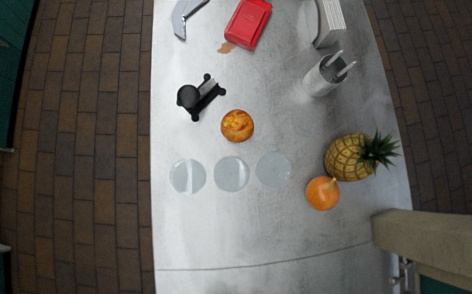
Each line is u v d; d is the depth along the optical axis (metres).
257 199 0.581
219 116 0.683
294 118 0.682
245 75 0.739
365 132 0.658
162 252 0.510
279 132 0.664
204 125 0.671
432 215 0.405
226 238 0.533
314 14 0.754
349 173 0.507
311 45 0.785
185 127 0.667
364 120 0.675
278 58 0.764
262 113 0.688
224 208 0.570
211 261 0.503
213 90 0.705
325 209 0.516
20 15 1.593
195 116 0.671
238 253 0.514
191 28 0.804
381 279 0.455
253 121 0.678
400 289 0.411
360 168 0.497
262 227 0.546
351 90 0.718
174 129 0.663
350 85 0.725
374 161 0.472
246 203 0.576
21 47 1.579
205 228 0.544
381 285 0.446
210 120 0.677
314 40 0.782
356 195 0.577
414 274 0.385
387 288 0.439
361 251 0.502
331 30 0.679
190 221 0.552
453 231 0.292
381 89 0.717
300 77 0.737
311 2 0.773
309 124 0.673
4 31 1.417
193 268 0.493
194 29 0.803
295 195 0.584
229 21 0.791
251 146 0.646
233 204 0.575
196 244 0.524
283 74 0.741
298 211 0.564
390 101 0.699
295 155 0.634
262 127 0.670
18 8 1.574
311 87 0.675
